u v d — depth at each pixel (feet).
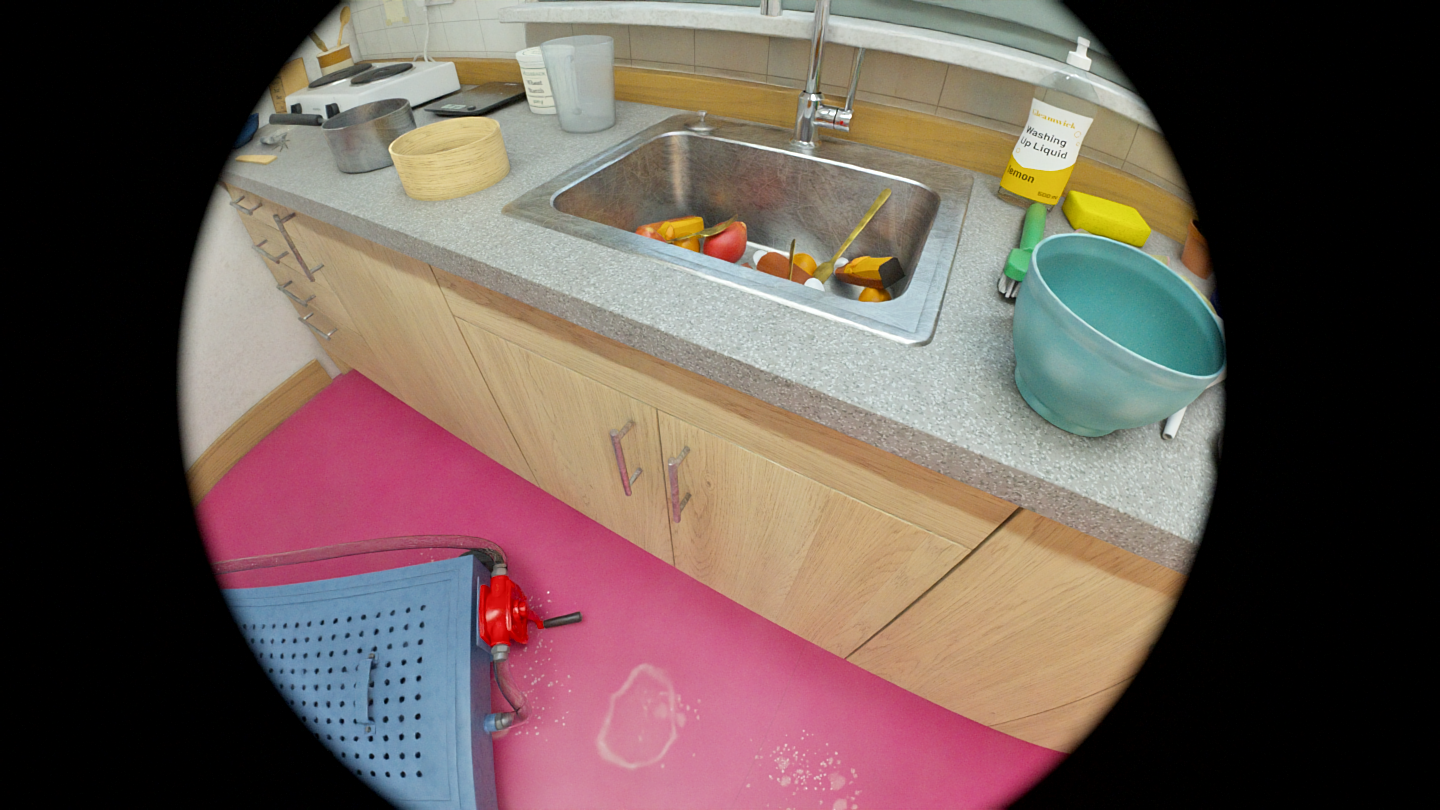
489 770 2.504
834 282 2.468
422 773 2.261
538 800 2.633
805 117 2.221
